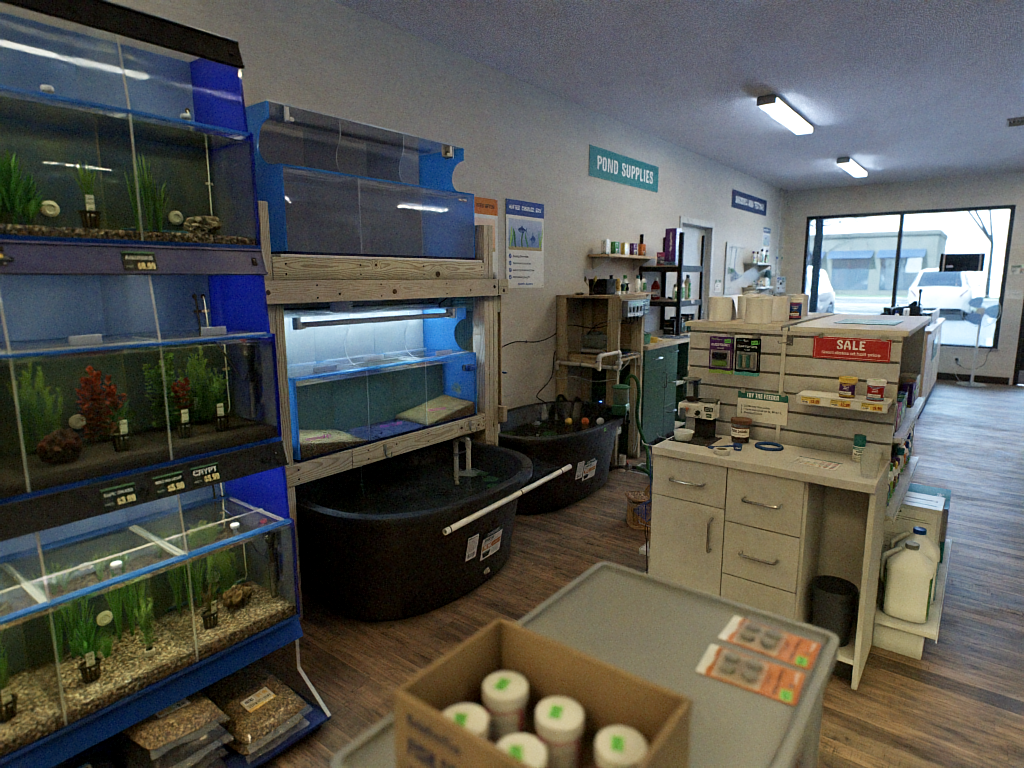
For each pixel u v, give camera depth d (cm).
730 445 241.2
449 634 249.2
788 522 219.5
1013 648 238.8
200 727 167.2
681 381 556.8
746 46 354.7
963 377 847.4
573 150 472.1
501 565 301.8
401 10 305.8
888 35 339.0
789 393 246.4
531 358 455.1
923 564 231.0
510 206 417.0
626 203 547.4
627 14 311.1
